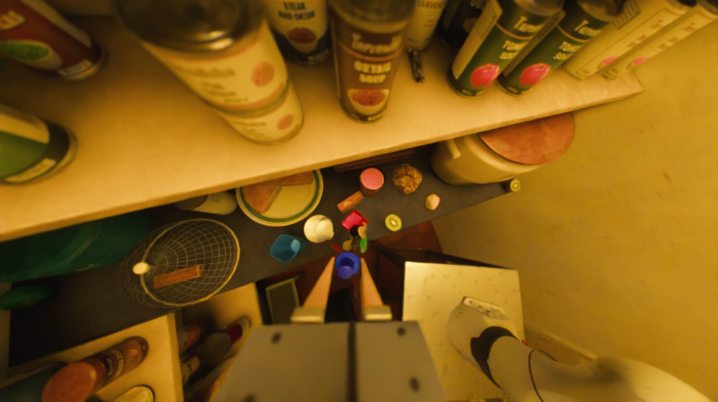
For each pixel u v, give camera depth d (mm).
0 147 129
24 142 137
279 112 164
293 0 167
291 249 485
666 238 392
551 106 297
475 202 630
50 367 346
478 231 973
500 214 800
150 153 173
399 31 129
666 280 408
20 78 169
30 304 349
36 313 374
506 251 827
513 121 283
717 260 343
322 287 167
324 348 109
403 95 246
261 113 151
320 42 213
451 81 259
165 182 170
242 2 115
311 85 224
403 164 589
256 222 489
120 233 387
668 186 371
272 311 966
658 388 187
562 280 626
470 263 758
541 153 380
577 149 490
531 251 708
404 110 240
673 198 370
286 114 172
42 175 151
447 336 488
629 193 424
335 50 152
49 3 181
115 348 353
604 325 546
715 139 313
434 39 284
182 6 104
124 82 185
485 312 484
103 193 159
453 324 478
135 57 193
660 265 411
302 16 180
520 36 182
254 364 96
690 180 346
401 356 112
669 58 332
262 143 192
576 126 479
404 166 579
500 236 836
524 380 292
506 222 782
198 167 178
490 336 383
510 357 329
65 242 330
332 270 199
